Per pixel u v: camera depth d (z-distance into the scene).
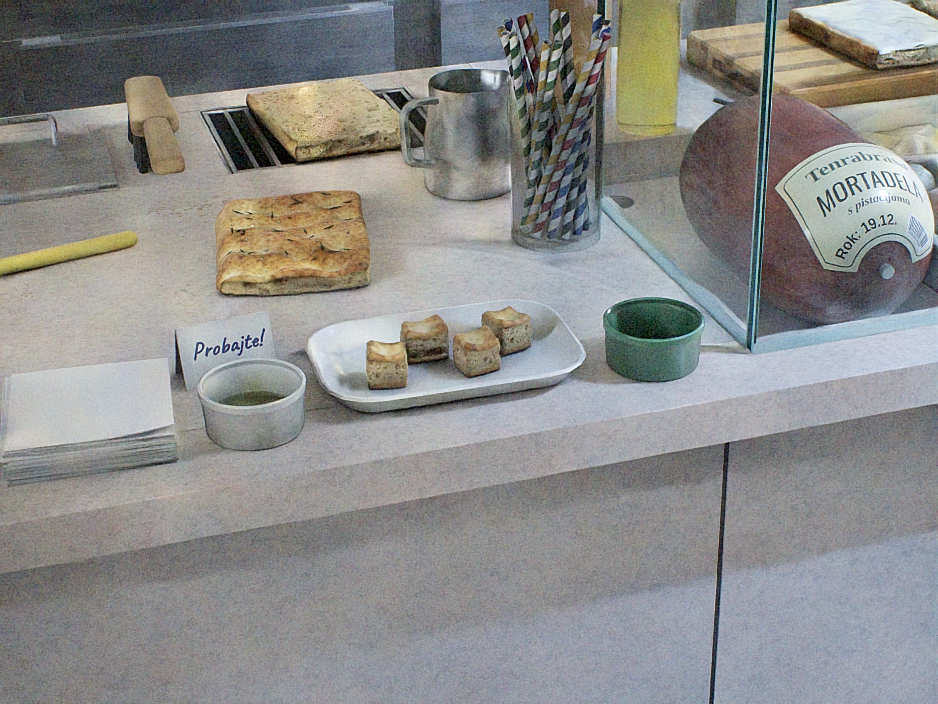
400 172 1.715
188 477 1.182
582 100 1.465
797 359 1.325
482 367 1.293
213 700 1.309
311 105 1.852
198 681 1.297
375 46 2.943
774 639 1.463
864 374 1.301
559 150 1.490
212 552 1.250
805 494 1.402
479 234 1.565
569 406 1.263
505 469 1.237
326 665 1.328
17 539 1.140
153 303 1.444
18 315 1.428
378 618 1.323
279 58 2.900
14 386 1.248
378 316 1.411
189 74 2.864
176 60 2.846
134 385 1.244
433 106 1.623
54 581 1.220
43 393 1.236
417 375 1.301
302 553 1.275
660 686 1.446
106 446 1.176
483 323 1.332
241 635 1.291
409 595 1.322
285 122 1.809
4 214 1.636
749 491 1.382
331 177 1.707
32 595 1.220
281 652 1.309
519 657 1.384
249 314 1.310
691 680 1.454
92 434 1.179
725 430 1.283
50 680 1.256
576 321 1.394
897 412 1.394
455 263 1.506
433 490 1.225
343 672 1.336
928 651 1.530
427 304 1.430
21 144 1.797
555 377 1.271
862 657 1.507
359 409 1.251
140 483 1.176
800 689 1.500
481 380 1.291
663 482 1.350
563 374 1.272
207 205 1.645
